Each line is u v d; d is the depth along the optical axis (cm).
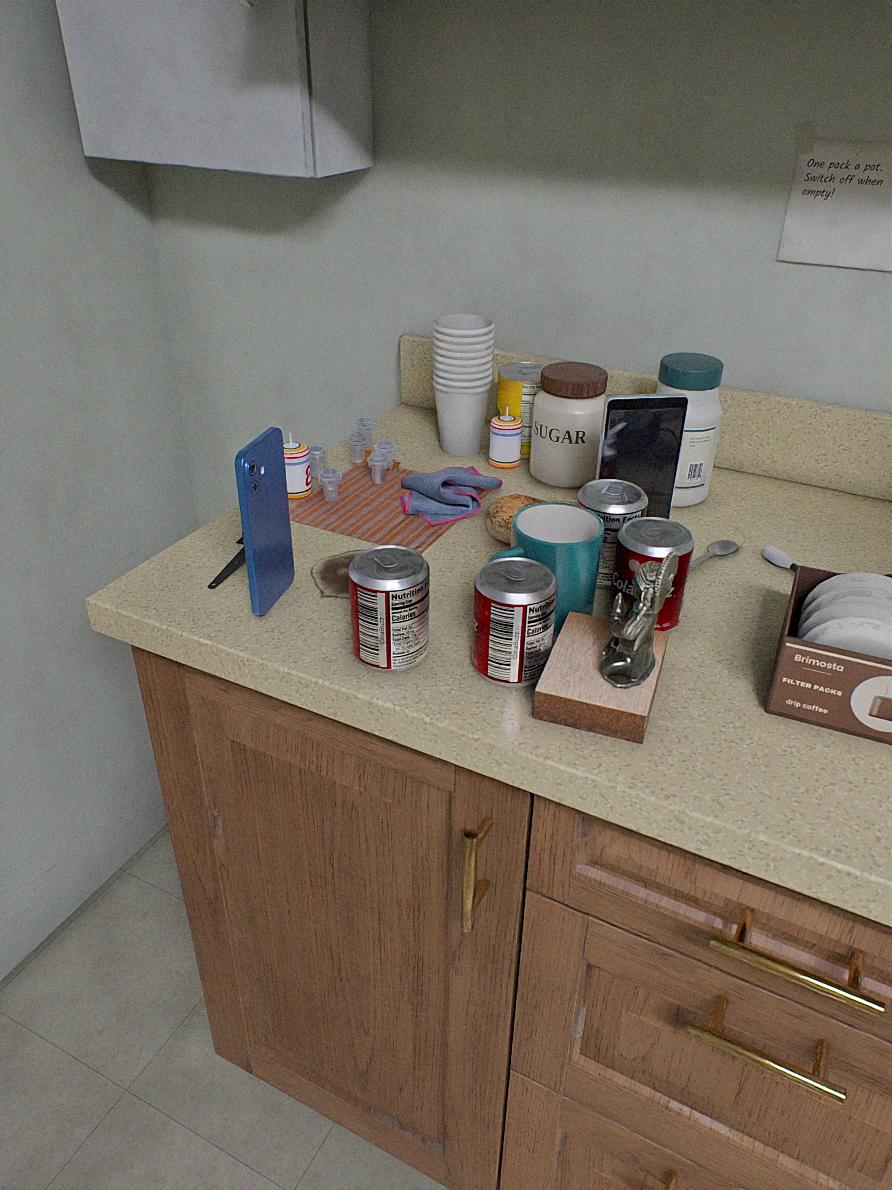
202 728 94.1
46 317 126.1
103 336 135.8
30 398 127.1
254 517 77.6
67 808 154.9
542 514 82.6
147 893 166.8
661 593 66.3
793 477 109.1
